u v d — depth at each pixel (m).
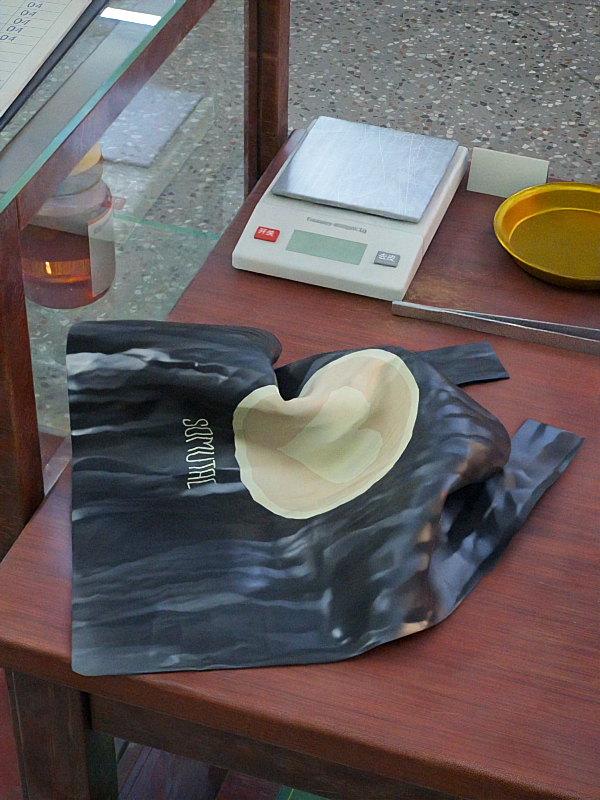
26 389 1.004
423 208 1.254
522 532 1.038
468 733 0.916
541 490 1.048
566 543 1.032
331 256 1.228
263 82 1.358
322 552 1.000
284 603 0.982
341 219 1.253
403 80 3.031
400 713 0.926
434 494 0.982
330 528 1.006
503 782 0.895
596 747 0.911
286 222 1.254
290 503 1.051
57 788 1.071
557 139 2.883
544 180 1.316
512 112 2.950
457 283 1.240
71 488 1.061
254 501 1.052
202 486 1.058
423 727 0.919
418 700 0.934
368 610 0.956
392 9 3.245
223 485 1.059
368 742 0.913
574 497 1.064
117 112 1.044
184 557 1.000
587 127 2.916
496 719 0.924
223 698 0.933
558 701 0.935
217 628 0.962
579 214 1.308
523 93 3.003
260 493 1.057
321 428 1.035
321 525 1.013
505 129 2.905
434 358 1.166
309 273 1.223
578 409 1.131
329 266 1.223
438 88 3.011
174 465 1.068
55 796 1.077
